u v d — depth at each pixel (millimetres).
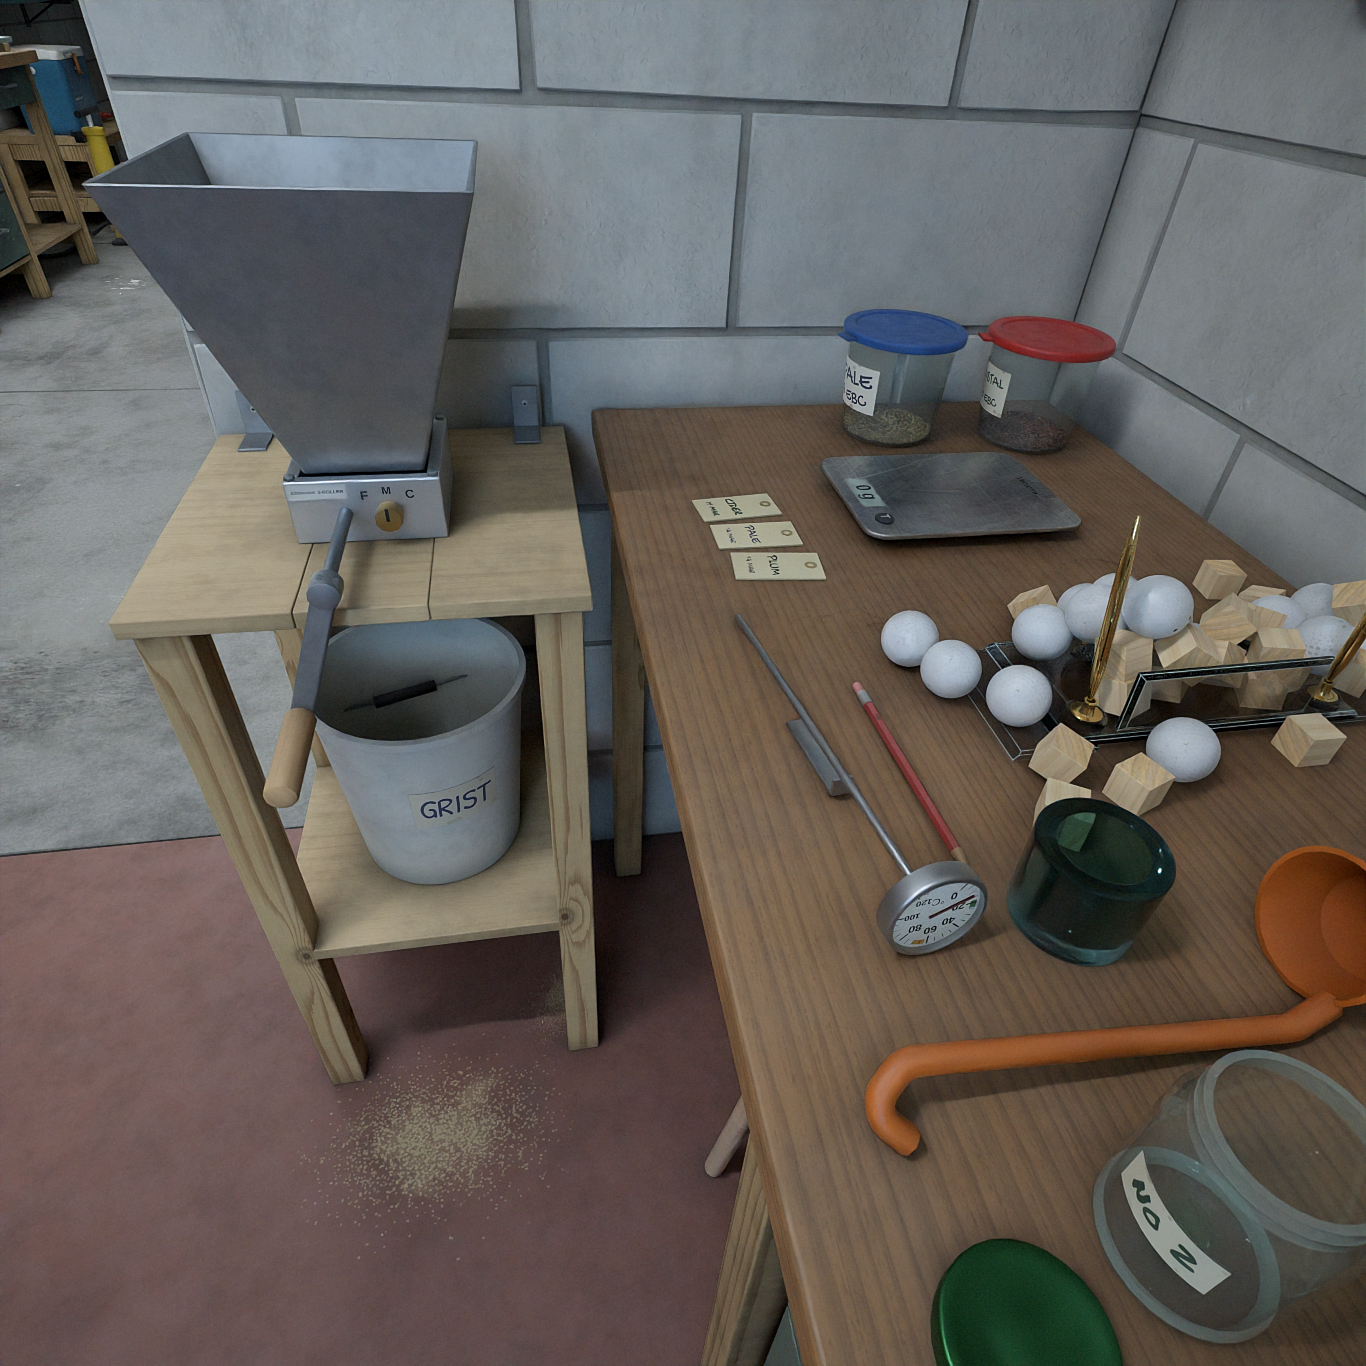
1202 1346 326
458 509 856
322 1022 1095
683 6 816
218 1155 1119
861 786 551
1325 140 738
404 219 600
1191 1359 323
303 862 1102
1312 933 467
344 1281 1018
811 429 1005
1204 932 475
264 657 1933
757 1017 423
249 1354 960
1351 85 712
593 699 1342
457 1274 1028
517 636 1241
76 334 3530
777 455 944
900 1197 362
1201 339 888
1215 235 861
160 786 1617
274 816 897
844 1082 400
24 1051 1214
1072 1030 426
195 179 726
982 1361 310
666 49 834
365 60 800
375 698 1100
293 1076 1203
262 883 915
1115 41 897
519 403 1001
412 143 771
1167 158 916
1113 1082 406
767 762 565
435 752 919
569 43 818
